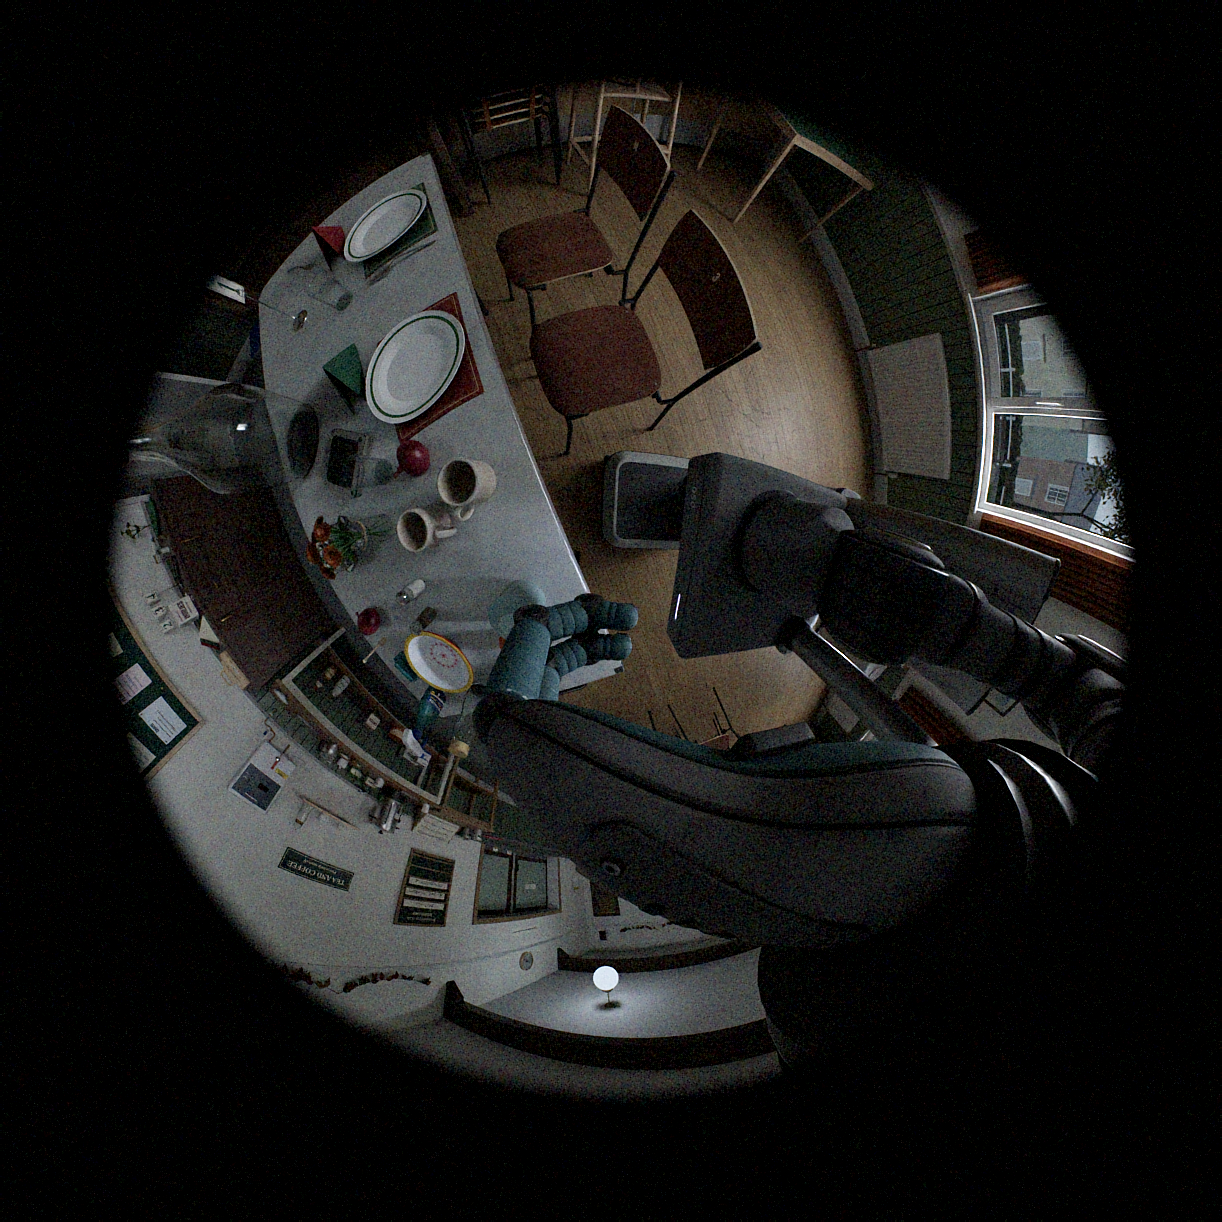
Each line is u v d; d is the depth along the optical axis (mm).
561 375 512
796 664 2017
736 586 290
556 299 593
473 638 520
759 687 2043
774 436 1048
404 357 209
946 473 530
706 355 374
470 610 487
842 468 1165
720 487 231
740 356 310
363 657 1271
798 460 1123
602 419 944
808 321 647
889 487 1106
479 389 293
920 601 79
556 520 438
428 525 320
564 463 1014
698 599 290
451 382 272
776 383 893
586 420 936
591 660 95
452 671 547
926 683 987
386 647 491
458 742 405
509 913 1121
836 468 1162
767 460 1112
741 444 1061
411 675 504
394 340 174
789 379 877
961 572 93
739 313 232
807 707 2664
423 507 327
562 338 451
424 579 436
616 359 508
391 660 512
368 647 1242
